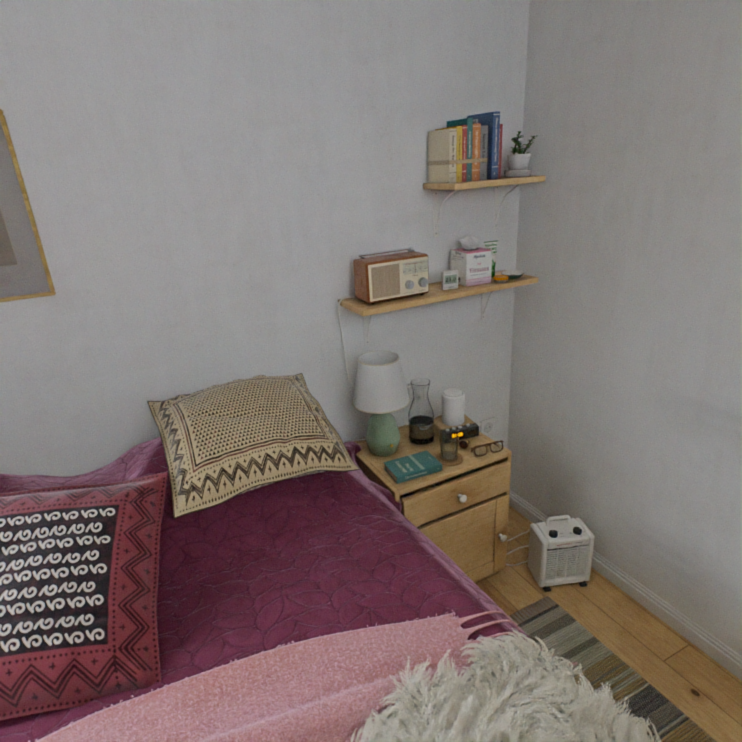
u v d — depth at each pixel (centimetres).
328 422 160.8
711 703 168.5
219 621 122.0
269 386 159.9
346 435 213.5
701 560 179.2
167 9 144.0
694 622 187.2
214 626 120.8
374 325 203.7
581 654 185.8
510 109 201.9
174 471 137.7
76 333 157.7
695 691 172.3
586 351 202.8
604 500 211.3
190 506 131.3
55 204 145.7
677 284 165.4
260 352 185.8
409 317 209.9
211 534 140.4
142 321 165.0
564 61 184.2
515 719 91.9
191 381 177.8
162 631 120.4
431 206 199.1
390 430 196.2
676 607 192.4
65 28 135.6
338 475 157.9
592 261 191.5
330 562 137.7
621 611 202.5
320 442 146.3
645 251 172.5
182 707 102.5
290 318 187.1
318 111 169.9
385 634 115.1
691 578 184.2
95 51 139.7
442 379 227.5
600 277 189.9
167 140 153.2
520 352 235.9
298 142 169.9
